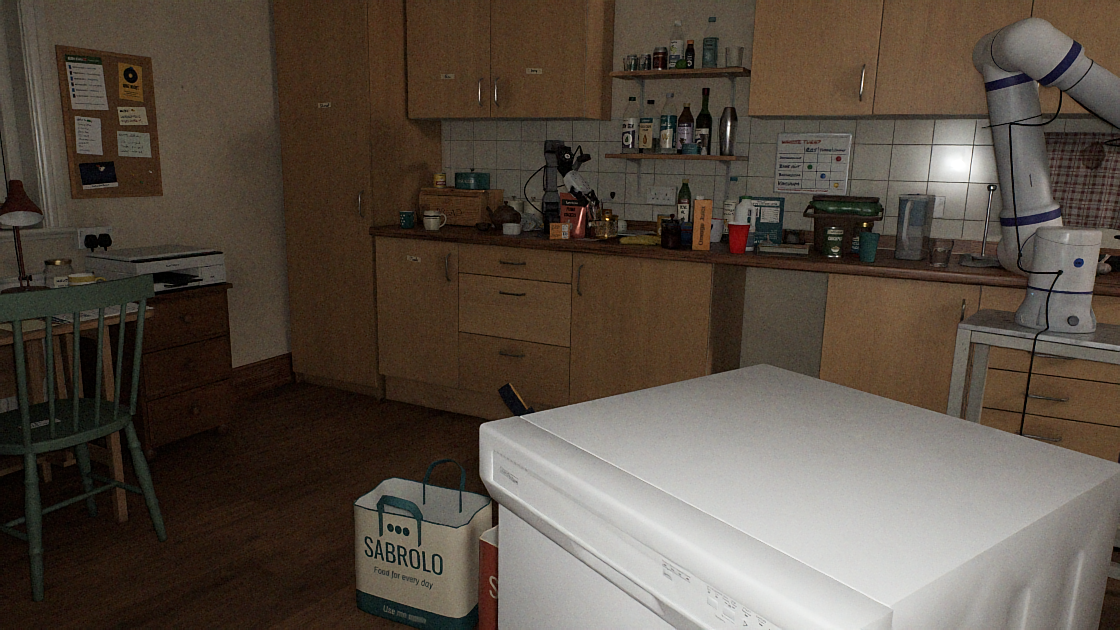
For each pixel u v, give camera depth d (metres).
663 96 3.586
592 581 0.979
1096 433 2.503
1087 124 2.855
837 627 0.645
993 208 3.043
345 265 3.894
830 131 3.273
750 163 3.452
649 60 3.525
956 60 2.743
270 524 2.617
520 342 3.482
